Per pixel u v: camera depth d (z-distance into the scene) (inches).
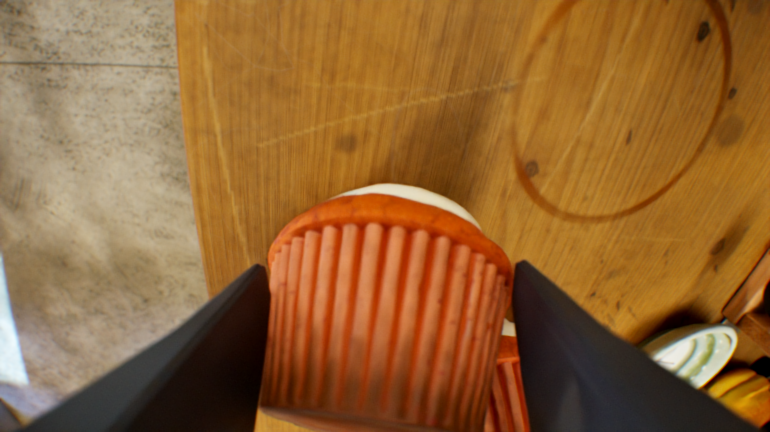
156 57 32.88
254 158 4.45
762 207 6.13
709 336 7.58
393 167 4.75
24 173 36.66
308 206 4.91
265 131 4.29
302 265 3.12
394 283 2.79
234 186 4.61
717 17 4.03
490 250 3.20
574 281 6.40
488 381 3.00
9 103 32.32
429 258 3.01
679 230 6.10
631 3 3.90
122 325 51.21
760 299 7.13
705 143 5.13
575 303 2.39
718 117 4.90
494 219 5.40
